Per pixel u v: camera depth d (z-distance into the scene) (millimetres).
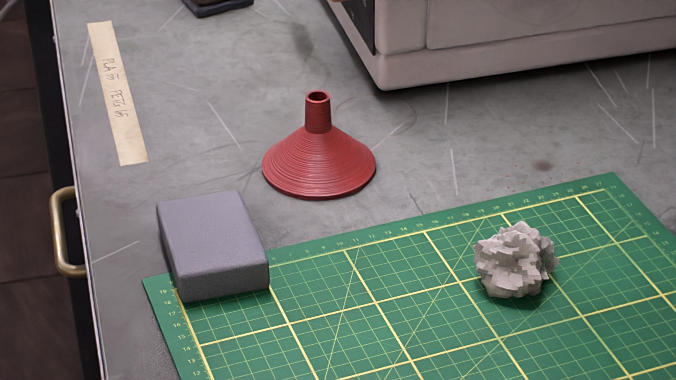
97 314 728
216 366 689
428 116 890
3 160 2318
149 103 906
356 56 957
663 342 701
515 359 692
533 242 719
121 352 702
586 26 916
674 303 727
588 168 840
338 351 698
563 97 909
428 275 748
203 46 970
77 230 1306
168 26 995
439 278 746
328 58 955
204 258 727
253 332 710
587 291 736
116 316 726
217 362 691
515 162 845
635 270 751
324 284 742
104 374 691
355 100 908
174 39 979
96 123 886
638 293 734
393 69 892
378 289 739
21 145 2356
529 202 805
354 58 954
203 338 706
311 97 817
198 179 832
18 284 2041
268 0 1028
